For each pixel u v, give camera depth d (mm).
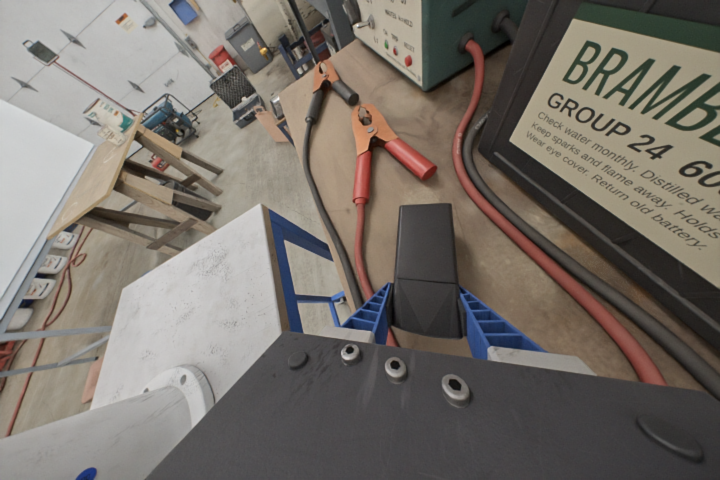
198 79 3103
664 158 81
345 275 183
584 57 87
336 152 268
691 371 98
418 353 57
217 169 2096
